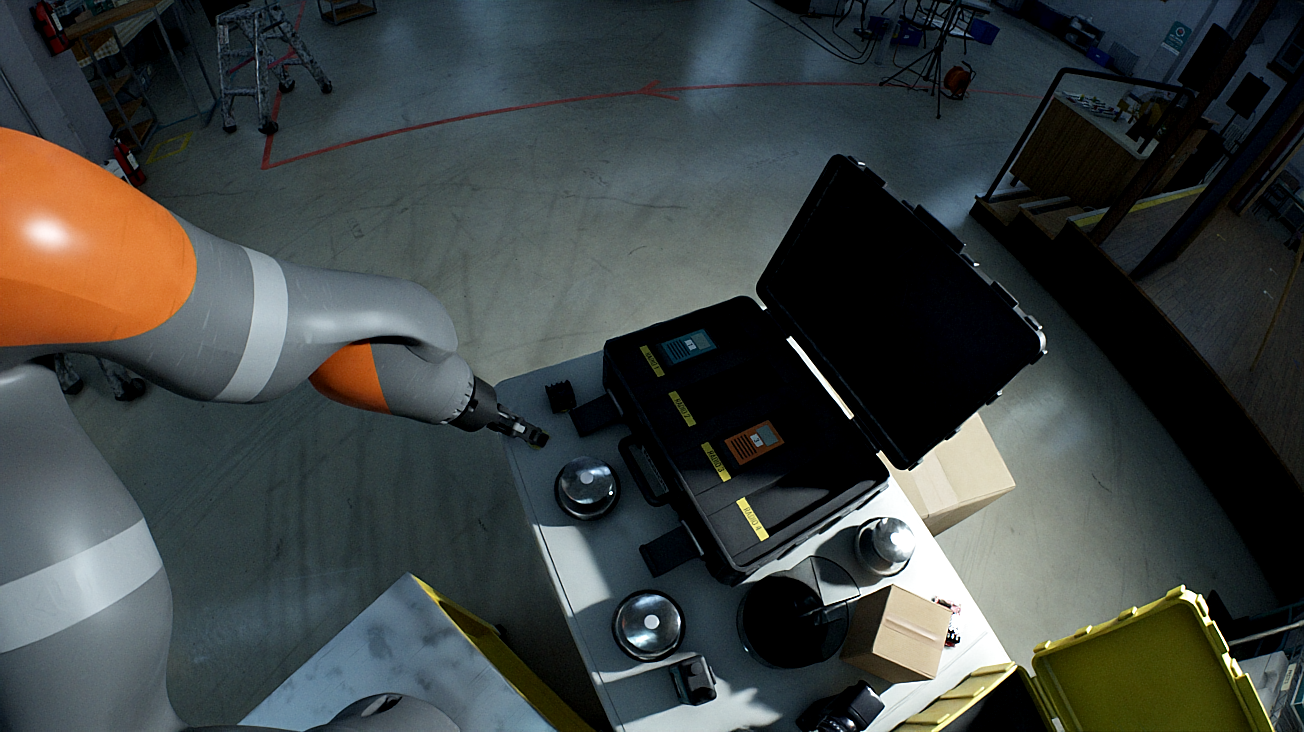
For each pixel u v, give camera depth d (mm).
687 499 681
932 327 662
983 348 604
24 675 120
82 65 2231
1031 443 1818
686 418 756
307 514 1338
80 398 1384
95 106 1870
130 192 198
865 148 3114
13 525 133
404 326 455
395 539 1345
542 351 1811
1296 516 1353
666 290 2064
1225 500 1702
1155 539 1590
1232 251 2662
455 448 1546
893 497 805
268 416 1505
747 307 908
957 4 3173
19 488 142
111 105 2934
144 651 184
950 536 1547
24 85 1333
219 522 1261
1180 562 1529
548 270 2059
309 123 2681
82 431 208
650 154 2693
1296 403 1679
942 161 3216
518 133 2710
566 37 3784
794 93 3523
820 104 3464
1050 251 2387
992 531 1569
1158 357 1950
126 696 169
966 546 1528
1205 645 370
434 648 608
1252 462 1554
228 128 2548
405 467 1482
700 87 3353
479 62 3338
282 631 1124
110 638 163
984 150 3520
